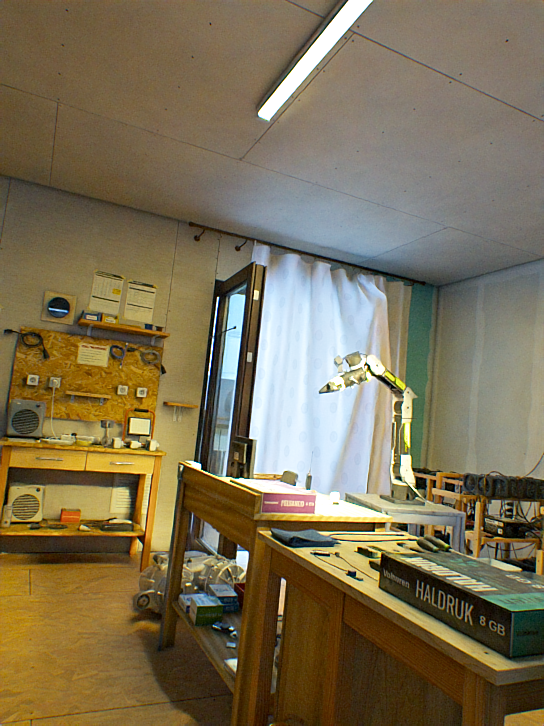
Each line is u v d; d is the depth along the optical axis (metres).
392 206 3.517
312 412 4.245
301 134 2.759
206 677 2.143
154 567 2.858
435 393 5.092
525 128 2.509
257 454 4.208
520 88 2.233
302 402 4.335
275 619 1.526
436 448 4.978
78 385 3.766
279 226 4.082
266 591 1.521
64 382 3.728
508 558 3.421
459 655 0.850
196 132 2.844
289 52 2.159
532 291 4.242
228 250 4.331
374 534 1.717
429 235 3.954
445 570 1.058
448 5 1.845
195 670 2.192
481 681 0.820
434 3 1.842
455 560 1.156
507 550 3.233
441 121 2.521
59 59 2.352
